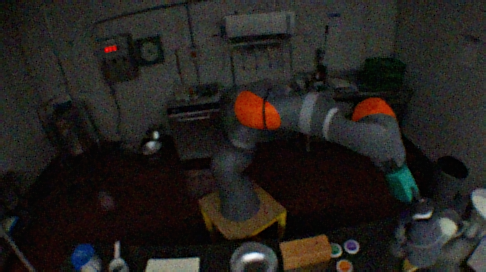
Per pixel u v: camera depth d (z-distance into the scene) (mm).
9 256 1672
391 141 534
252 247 949
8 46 2149
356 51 2886
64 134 2473
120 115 3180
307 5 2554
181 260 957
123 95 3020
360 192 2302
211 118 2591
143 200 2467
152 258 974
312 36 2767
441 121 2169
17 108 2405
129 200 2473
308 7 2567
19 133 2432
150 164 2938
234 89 2854
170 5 2411
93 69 2771
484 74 1476
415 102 2606
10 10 2062
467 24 1537
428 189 2009
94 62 2721
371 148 548
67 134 2499
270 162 2883
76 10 2317
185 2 2409
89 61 2704
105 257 967
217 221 1258
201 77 2981
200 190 2560
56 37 2453
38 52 2510
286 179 2600
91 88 2912
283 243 920
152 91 3029
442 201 1851
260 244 935
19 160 2394
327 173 2612
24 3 2094
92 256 859
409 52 2553
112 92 2919
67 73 2747
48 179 2866
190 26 2599
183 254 993
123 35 2440
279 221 1346
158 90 3029
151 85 2982
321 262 905
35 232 2012
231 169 1072
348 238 986
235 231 1192
